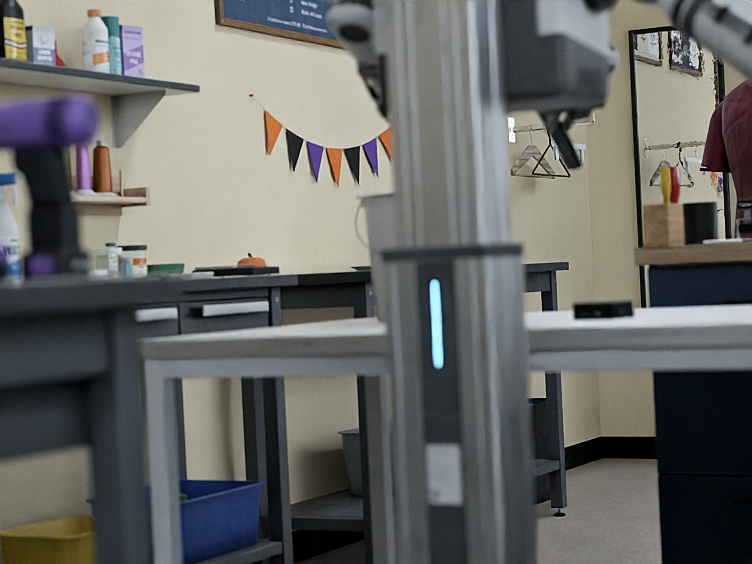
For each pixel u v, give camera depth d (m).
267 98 5.219
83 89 4.334
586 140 7.657
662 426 3.786
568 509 6.121
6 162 4.126
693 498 3.757
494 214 2.218
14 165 1.806
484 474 2.179
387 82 2.367
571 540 5.432
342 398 5.565
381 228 3.434
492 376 2.165
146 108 4.469
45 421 1.744
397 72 2.235
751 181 5.483
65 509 4.275
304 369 2.898
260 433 4.921
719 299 3.715
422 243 2.228
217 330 4.197
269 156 5.216
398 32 2.233
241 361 2.957
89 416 1.795
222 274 4.377
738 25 2.163
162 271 4.491
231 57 5.046
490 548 2.174
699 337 2.560
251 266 4.451
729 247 3.666
